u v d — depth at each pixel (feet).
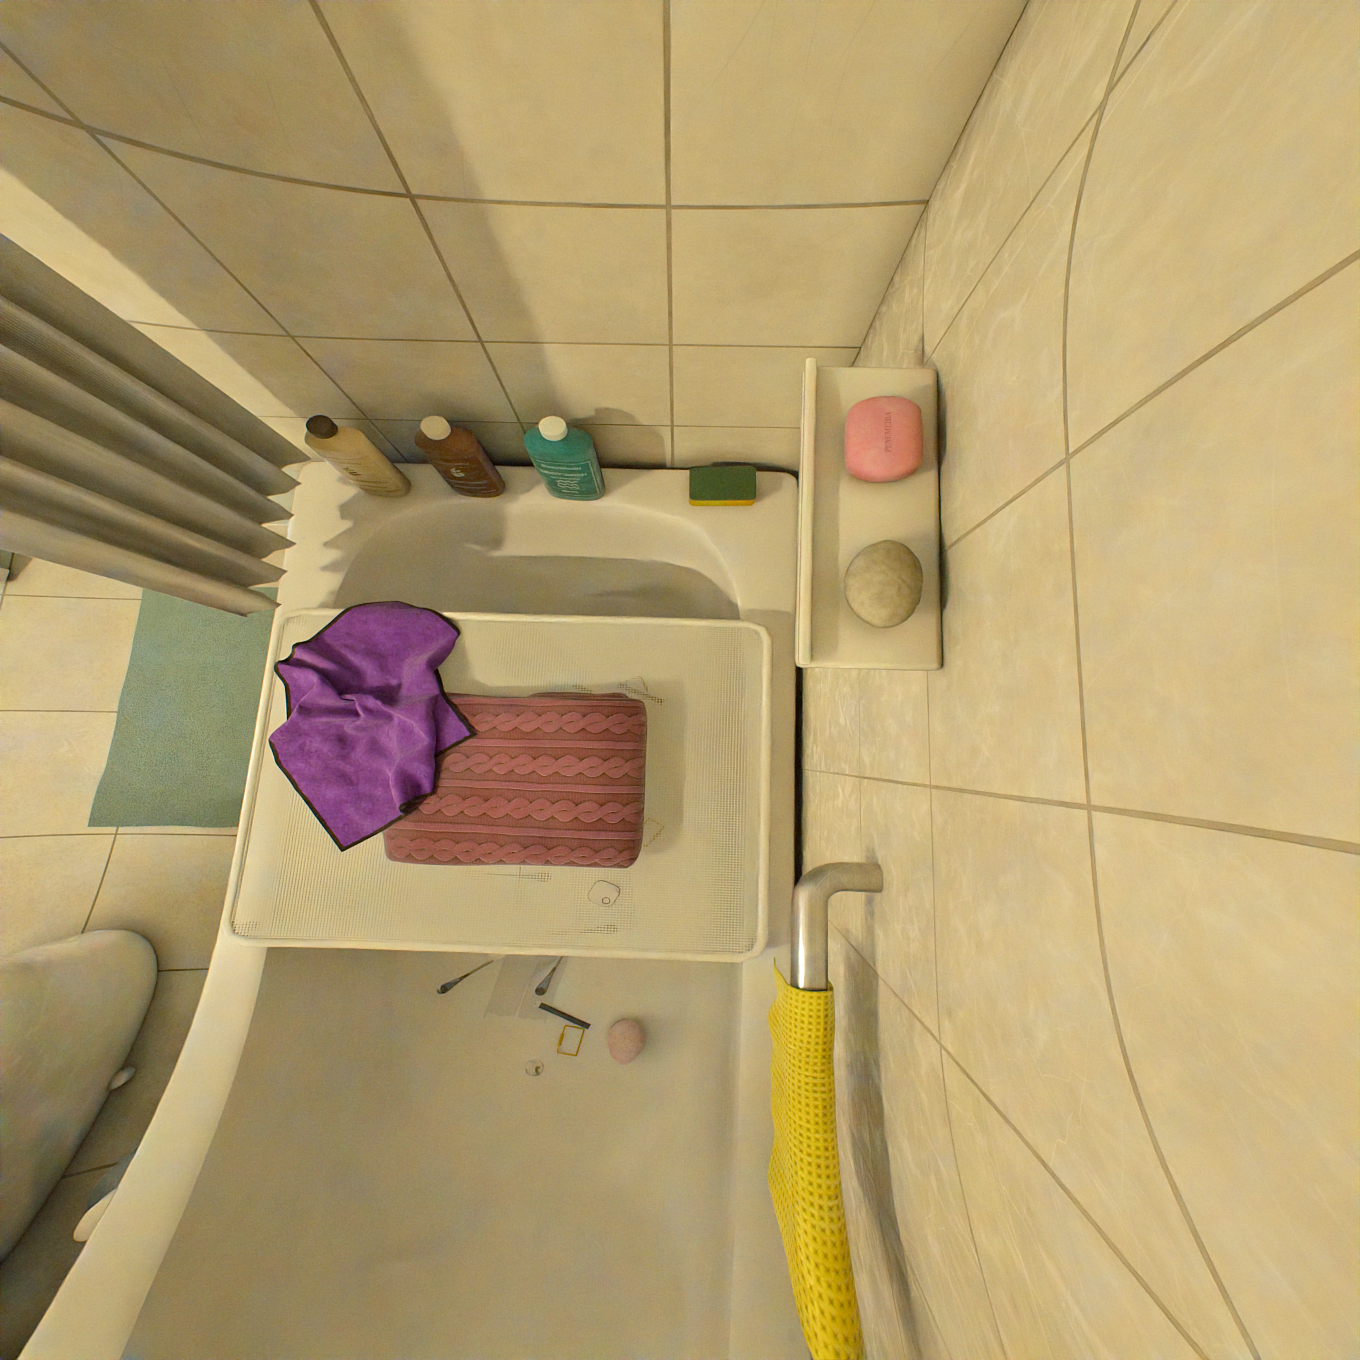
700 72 1.712
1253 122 0.947
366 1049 4.109
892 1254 2.055
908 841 1.838
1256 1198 0.866
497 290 2.380
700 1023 4.076
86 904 4.854
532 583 4.572
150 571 2.612
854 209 2.011
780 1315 3.046
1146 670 0.931
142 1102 4.641
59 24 1.877
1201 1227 0.950
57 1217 4.581
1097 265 1.135
